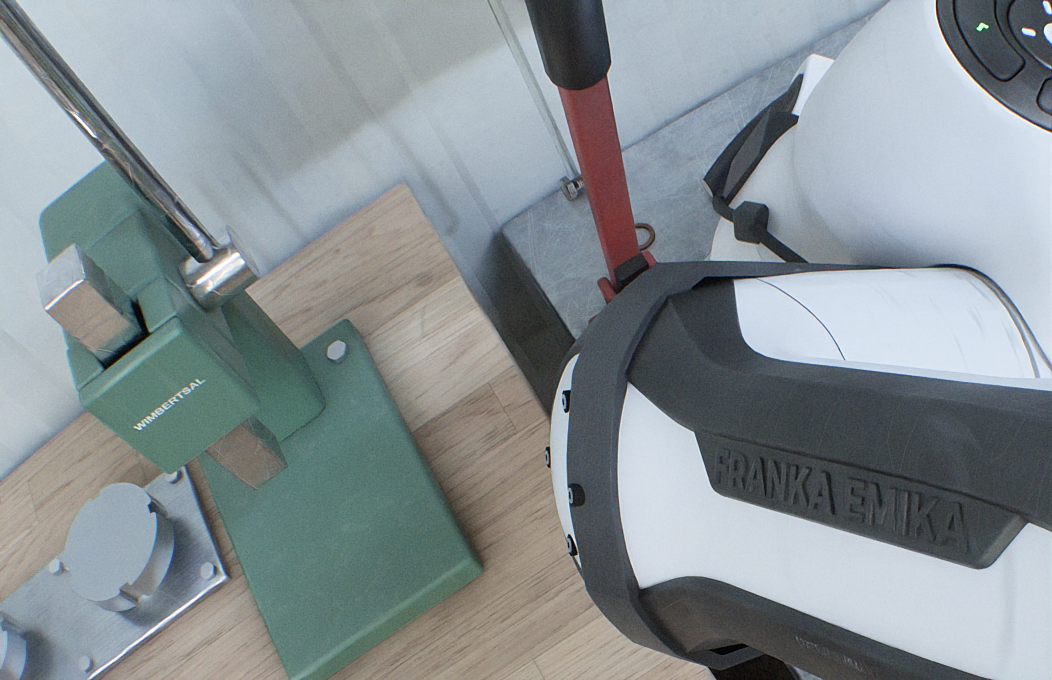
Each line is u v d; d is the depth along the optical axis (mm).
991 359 317
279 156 755
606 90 515
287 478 727
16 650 705
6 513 788
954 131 308
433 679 691
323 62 713
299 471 727
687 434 277
